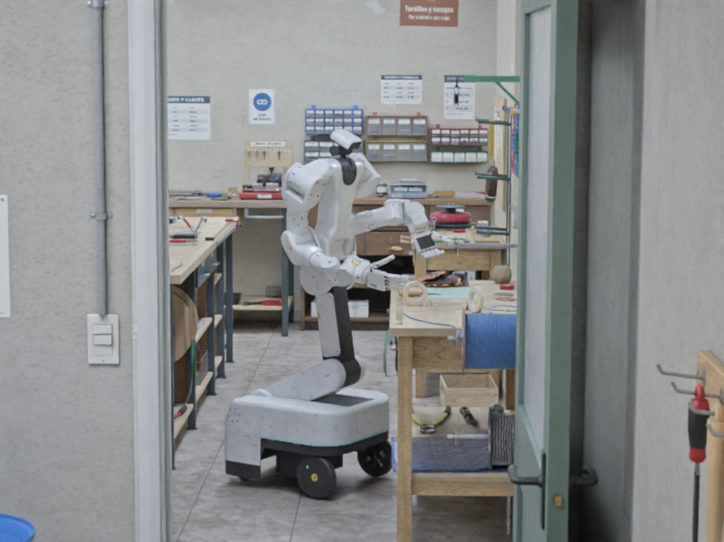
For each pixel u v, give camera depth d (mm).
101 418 4081
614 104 3496
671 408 2741
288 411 7013
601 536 3672
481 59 11514
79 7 3955
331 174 6922
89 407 4078
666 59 2816
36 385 4074
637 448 3128
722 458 2083
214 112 11605
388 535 6479
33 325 4055
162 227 4061
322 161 6917
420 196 11194
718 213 2348
